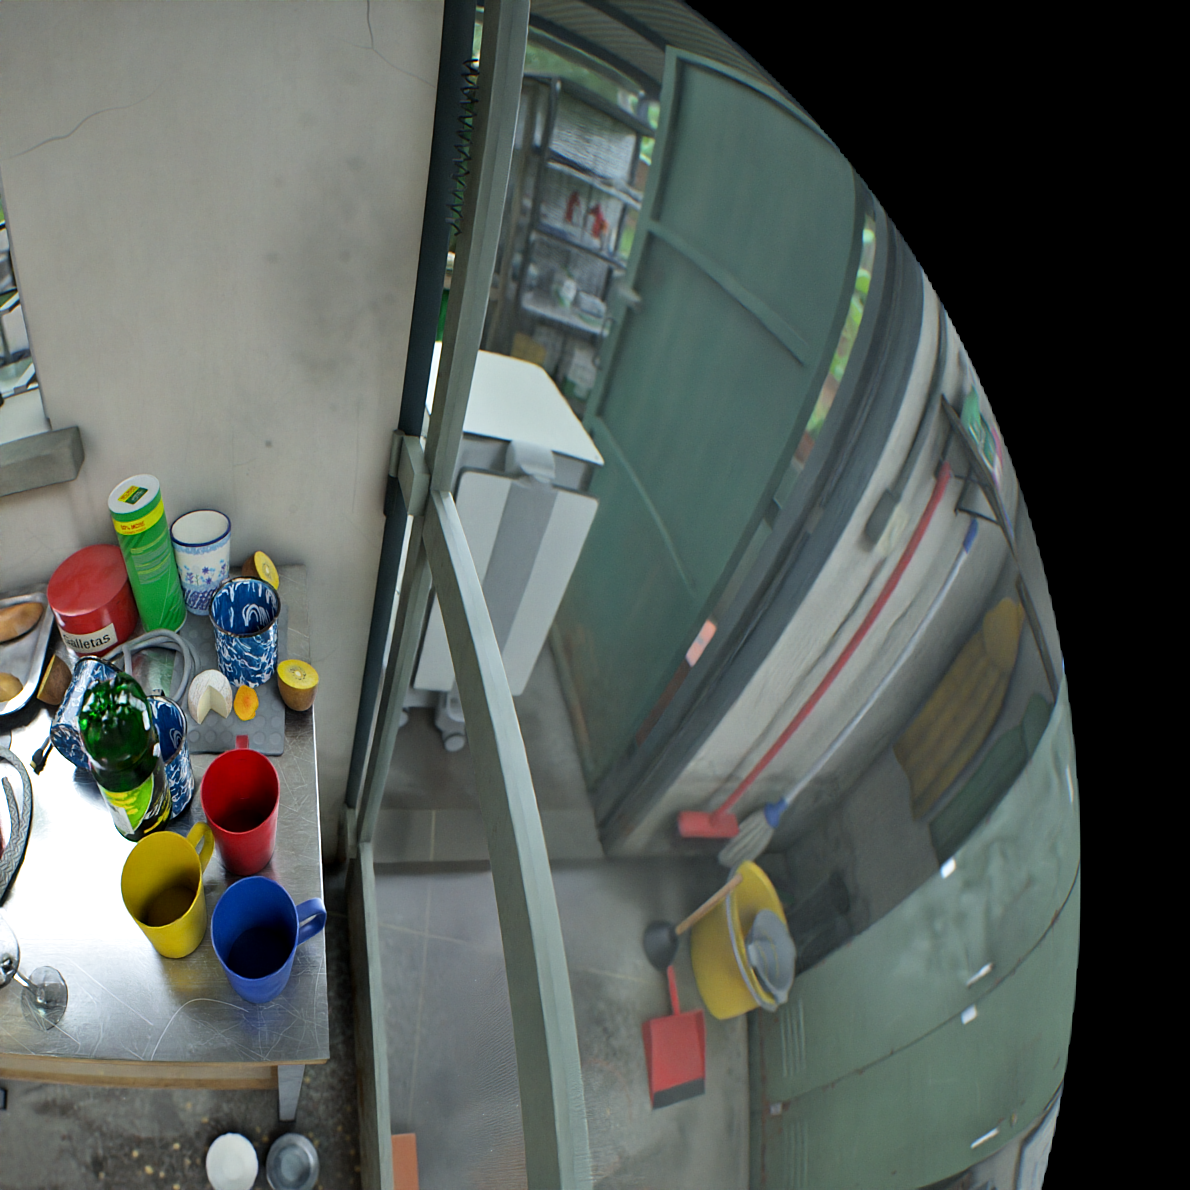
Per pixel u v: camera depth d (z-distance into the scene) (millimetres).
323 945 570
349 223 400
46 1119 1286
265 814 611
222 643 631
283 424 605
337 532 742
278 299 474
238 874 591
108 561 675
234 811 617
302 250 427
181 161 332
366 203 380
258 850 552
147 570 624
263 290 464
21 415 596
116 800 448
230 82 263
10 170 290
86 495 658
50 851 601
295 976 558
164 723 608
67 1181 1233
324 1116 1318
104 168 322
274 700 675
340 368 545
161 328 490
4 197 331
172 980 553
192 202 373
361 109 291
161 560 624
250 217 393
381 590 830
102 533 712
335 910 1512
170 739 628
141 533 582
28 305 430
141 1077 1102
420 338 510
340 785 1260
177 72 245
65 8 136
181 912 575
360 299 474
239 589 654
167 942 512
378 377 553
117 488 578
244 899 522
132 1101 1316
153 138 305
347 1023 1403
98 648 690
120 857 600
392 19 193
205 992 550
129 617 699
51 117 254
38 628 719
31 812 619
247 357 530
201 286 454
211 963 560
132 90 253
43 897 581
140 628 725
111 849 603
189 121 295
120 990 547
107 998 544
